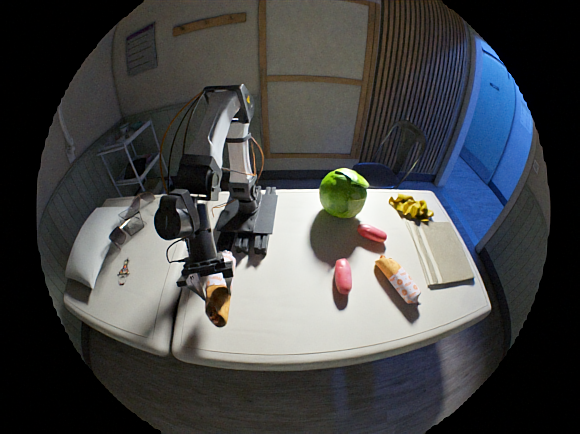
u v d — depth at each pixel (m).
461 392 0.619
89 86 0.853
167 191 0.345
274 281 0.620
